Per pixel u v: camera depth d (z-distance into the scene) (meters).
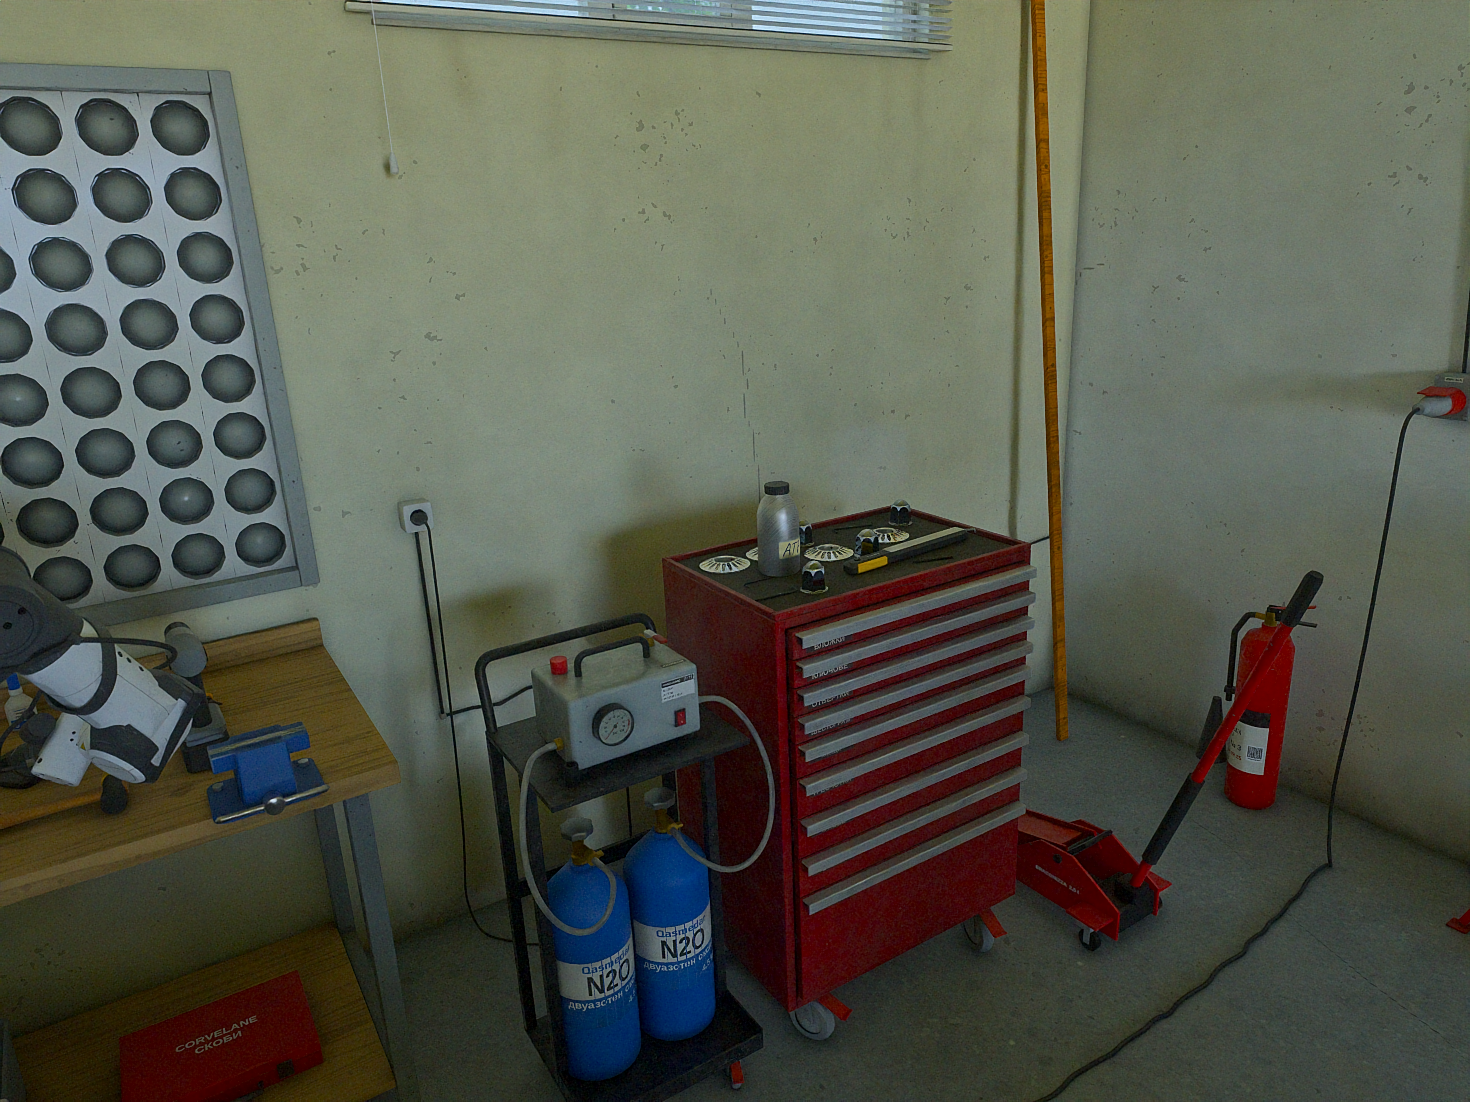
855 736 1.946
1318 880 2.645
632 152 2.441
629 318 2.537
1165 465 3.219
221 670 2.165
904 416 3.108
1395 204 2.516
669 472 2.703
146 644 1.250
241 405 2.136
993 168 3.071
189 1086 1.871
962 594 2.017
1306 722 2.982
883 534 2.267
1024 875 2.639
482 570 2.481
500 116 2.256
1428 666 2.662
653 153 2.471
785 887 2.001
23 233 1.873
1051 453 3.203
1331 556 2.823
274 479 2.205
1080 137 3.238
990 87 2.992
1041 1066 2.106
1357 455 2.711
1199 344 3.038
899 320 3.010
